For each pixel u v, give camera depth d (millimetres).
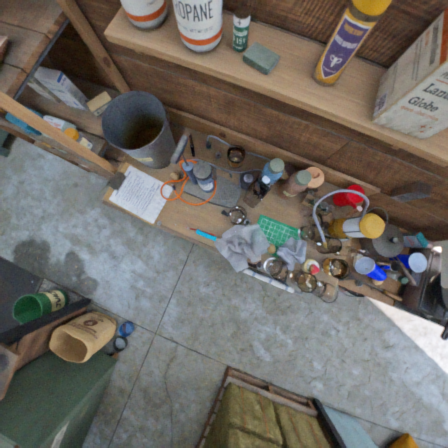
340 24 255
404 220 924
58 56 734
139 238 1671
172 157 508
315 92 343
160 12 335
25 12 462
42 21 457
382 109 312
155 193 822
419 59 255
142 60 590
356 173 722
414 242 783
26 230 1672
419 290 759
